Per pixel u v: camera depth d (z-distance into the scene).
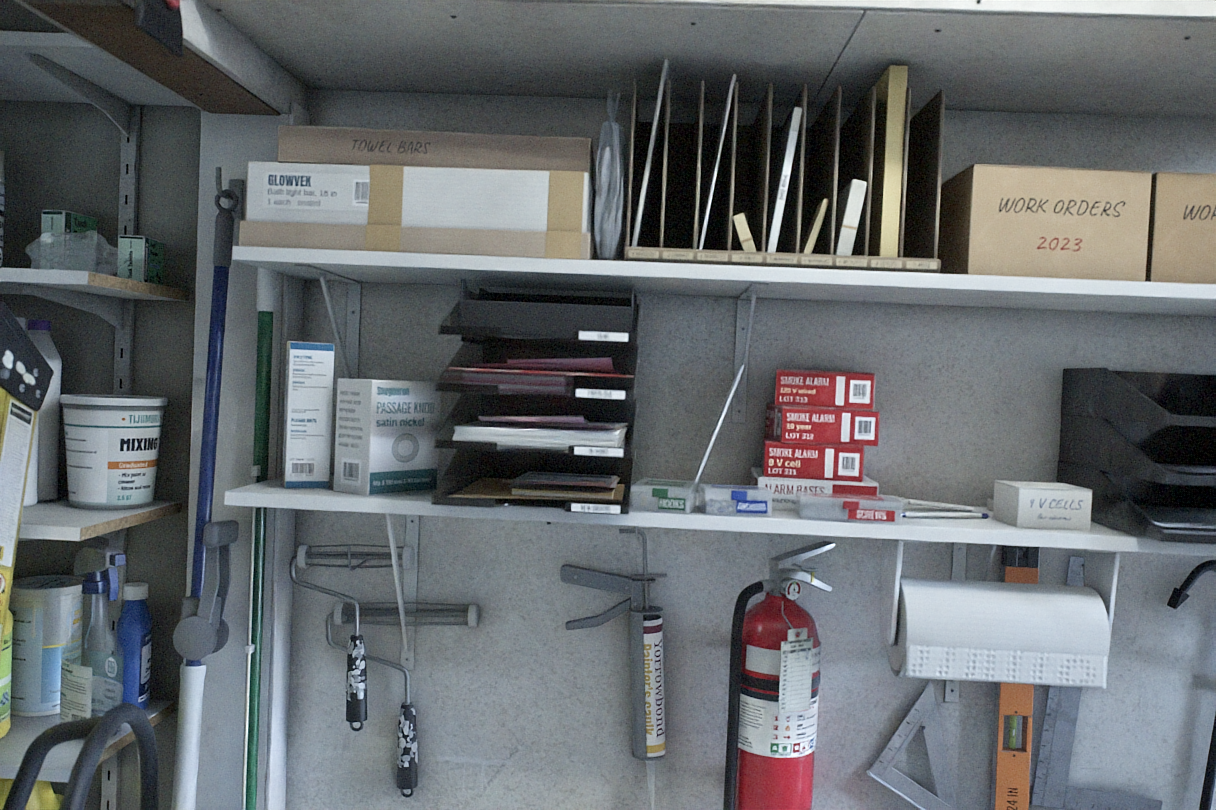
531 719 1.629
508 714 1.630
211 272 1.557
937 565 1.593
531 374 1.365
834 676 1.605
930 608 1.345
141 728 1.411
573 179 1.339
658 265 1.331
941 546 1.592
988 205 1.329
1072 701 1.572
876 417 1.428
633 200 1.495
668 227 1.588
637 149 1.586
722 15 1.208
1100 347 1.573
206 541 1.449
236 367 1.560
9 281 1.341
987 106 1.542
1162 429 1.563
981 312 1.579
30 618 1.535
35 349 1.377
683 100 1.584
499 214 1.347
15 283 1.375
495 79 1.515
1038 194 1.328
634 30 1.274
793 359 1.594
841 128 1.562
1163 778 1.586
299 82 1.581
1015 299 1.424
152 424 1.541
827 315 1.590
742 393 1.596
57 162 1.644
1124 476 1.569
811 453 1.427
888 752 1.586
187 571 1.572
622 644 1.619
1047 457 1.581
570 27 1.274
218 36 1.290
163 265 1.641
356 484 1.395
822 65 1.380
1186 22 1.165
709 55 1.359
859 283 1.320
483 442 1.319
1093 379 1.460
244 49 1.371
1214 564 1.540
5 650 1.447
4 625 1.307
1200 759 1.583
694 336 1.600
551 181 1.341
